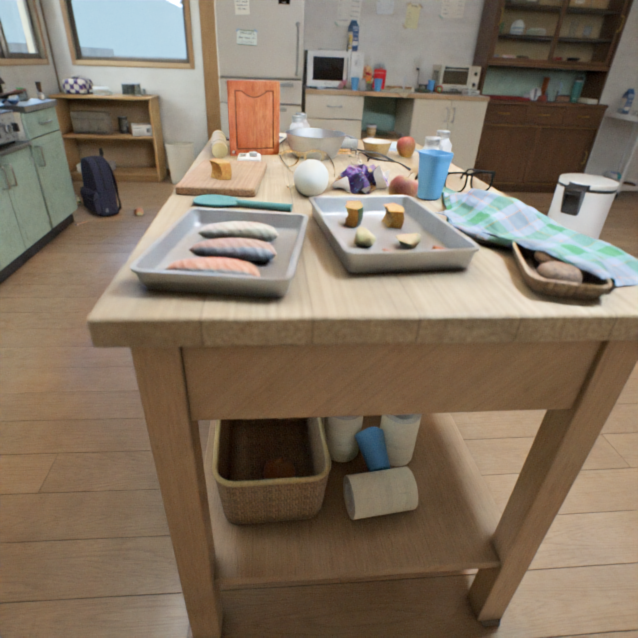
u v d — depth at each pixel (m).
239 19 3.392
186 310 0.524
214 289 0.554
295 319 0.523
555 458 0.743
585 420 0.699
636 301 0.592
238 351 0.589
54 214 2.915
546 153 4.451
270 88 1.274
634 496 1.353
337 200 0.847
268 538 0.946
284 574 0.881
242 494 0.902
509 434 1.566
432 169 0.938
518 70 4.398
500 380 0.654
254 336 0.529
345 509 1.015
